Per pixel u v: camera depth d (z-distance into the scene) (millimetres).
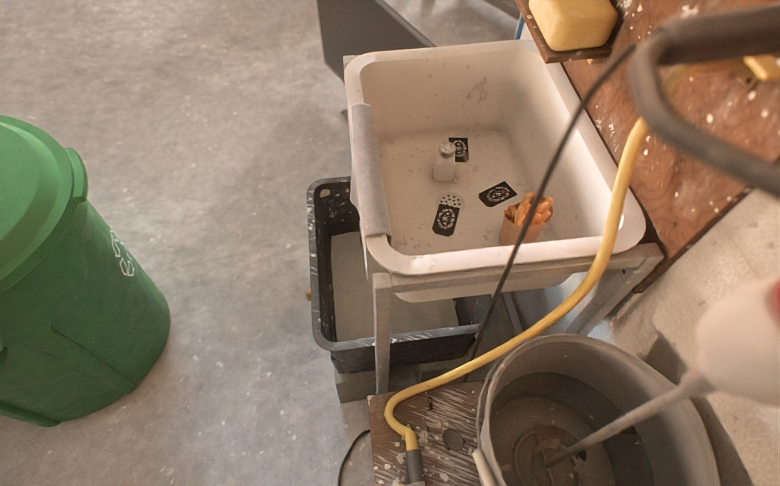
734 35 433
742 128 634
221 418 1456
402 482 964
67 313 1125
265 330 1615
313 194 1328
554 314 852
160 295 1577
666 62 446
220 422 1449
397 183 1138
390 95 1135
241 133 2163
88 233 1146
